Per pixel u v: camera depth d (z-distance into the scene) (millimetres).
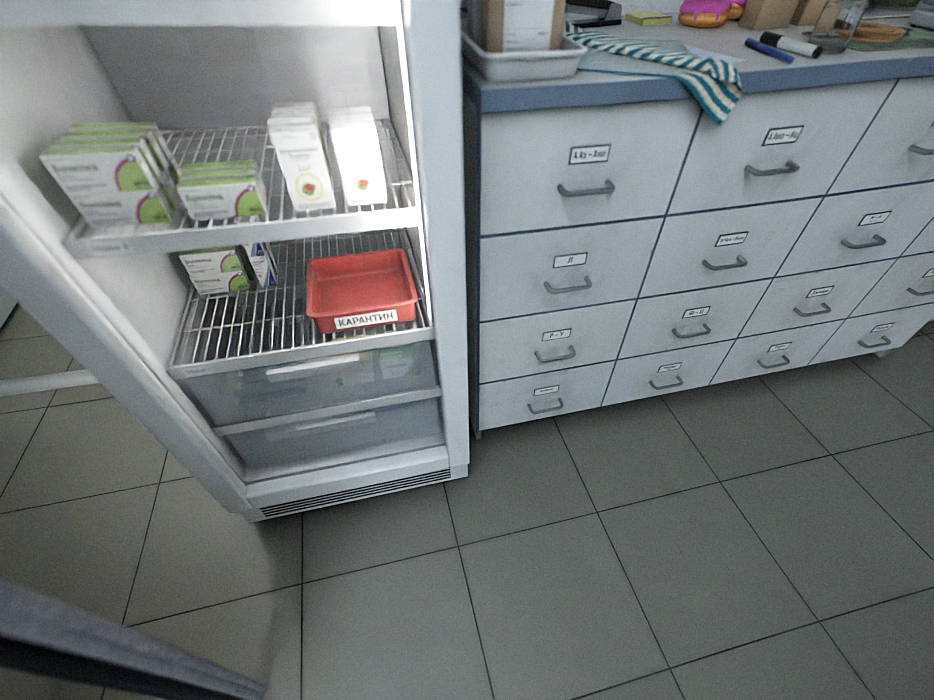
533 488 1239
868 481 1272
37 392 1442
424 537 1140
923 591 1072
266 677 930
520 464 1291
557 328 1049
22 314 1697
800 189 923
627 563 1103
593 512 1194
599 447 1335
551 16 638
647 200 847
